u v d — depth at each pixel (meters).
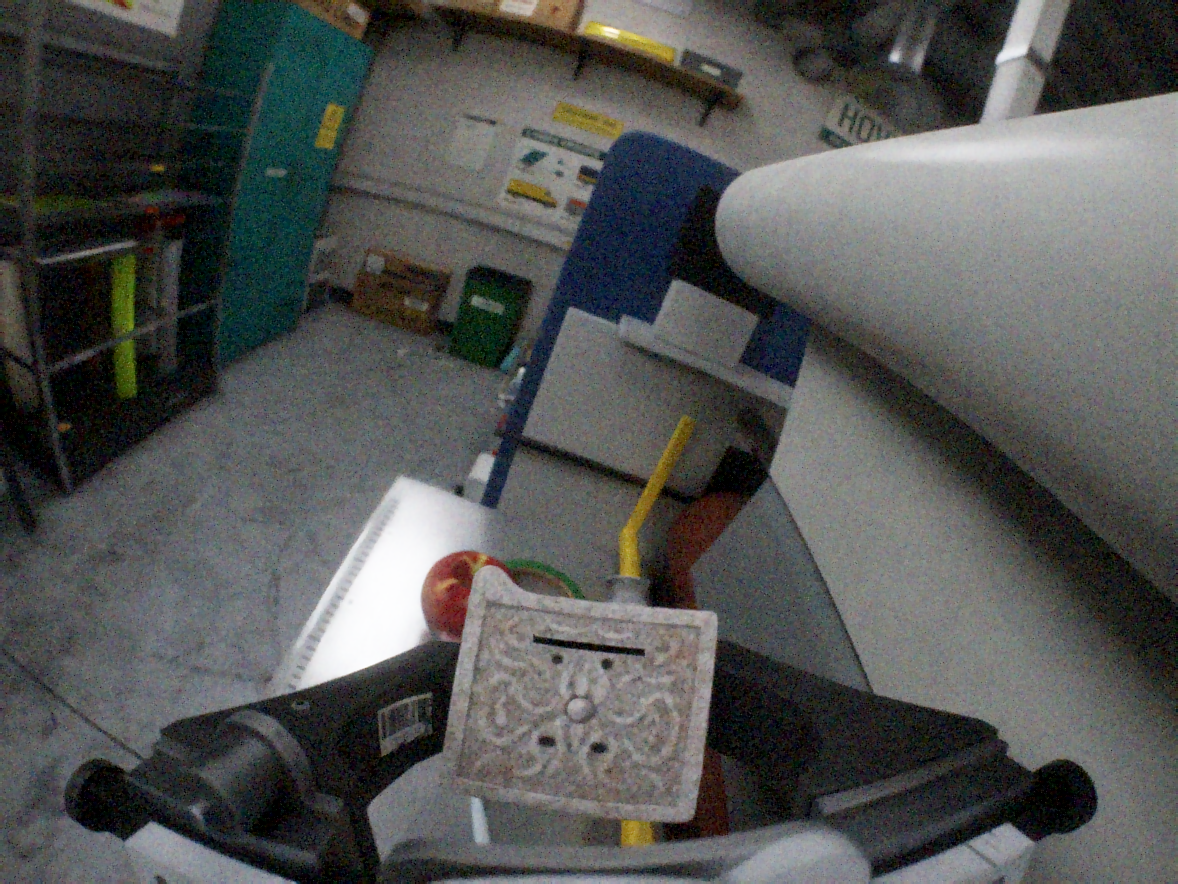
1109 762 0.054
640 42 2.281
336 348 2.747
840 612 0.227
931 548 0.163
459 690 0.105
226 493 1.431
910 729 0.060
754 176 0.239
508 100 2.793
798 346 0.452
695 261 0.372
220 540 1.256
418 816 0.225
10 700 0.481
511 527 0.527
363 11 1.719
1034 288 0.052
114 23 0.763
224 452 1.593
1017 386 0.063
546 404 0.485
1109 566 0.072
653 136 0.373
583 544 0.546
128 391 1.332
